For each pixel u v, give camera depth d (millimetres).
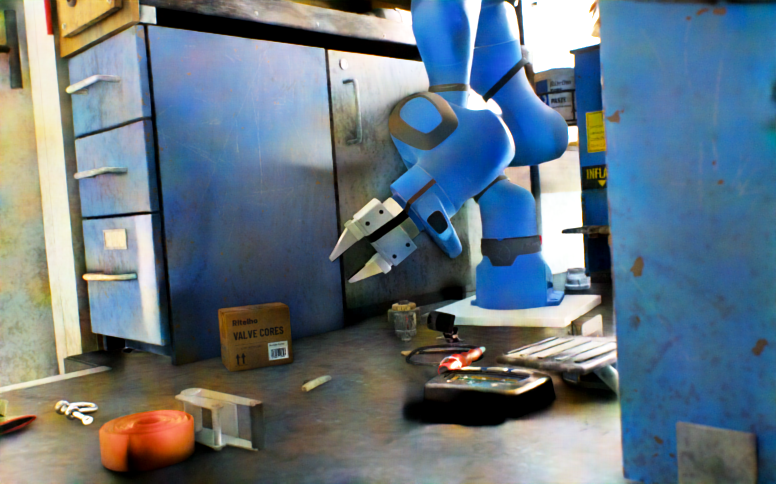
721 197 462
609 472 605
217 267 1220
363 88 1463
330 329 1393
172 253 1163
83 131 1299
